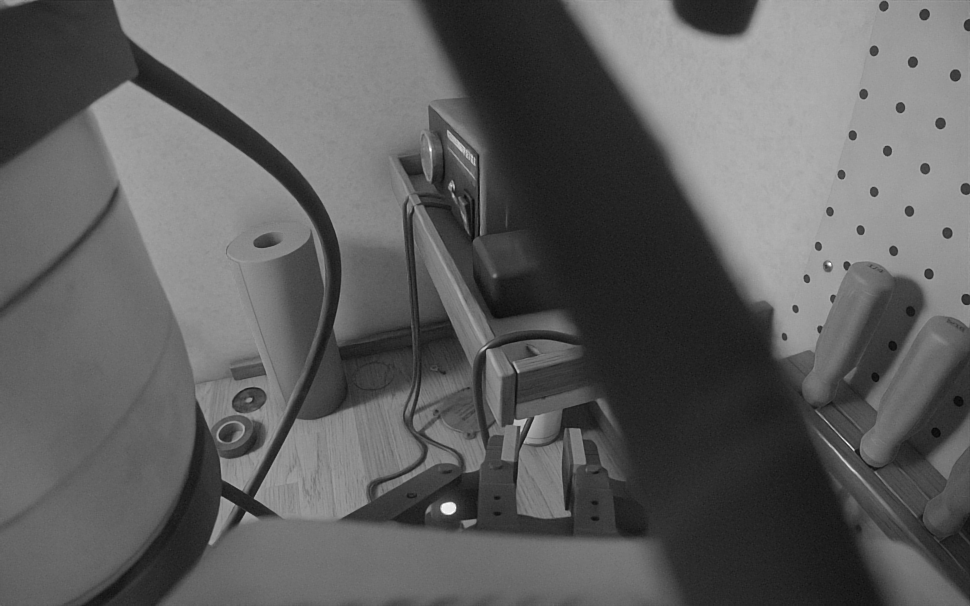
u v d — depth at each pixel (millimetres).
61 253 65
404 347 858
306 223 703
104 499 76
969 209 193
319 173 668
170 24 501
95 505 75
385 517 154
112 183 81
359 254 756
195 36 519
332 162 665
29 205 58
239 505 223
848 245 273
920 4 187
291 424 255
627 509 176
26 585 68
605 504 155
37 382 62
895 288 245
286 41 558
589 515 149
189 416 104
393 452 680
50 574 70
